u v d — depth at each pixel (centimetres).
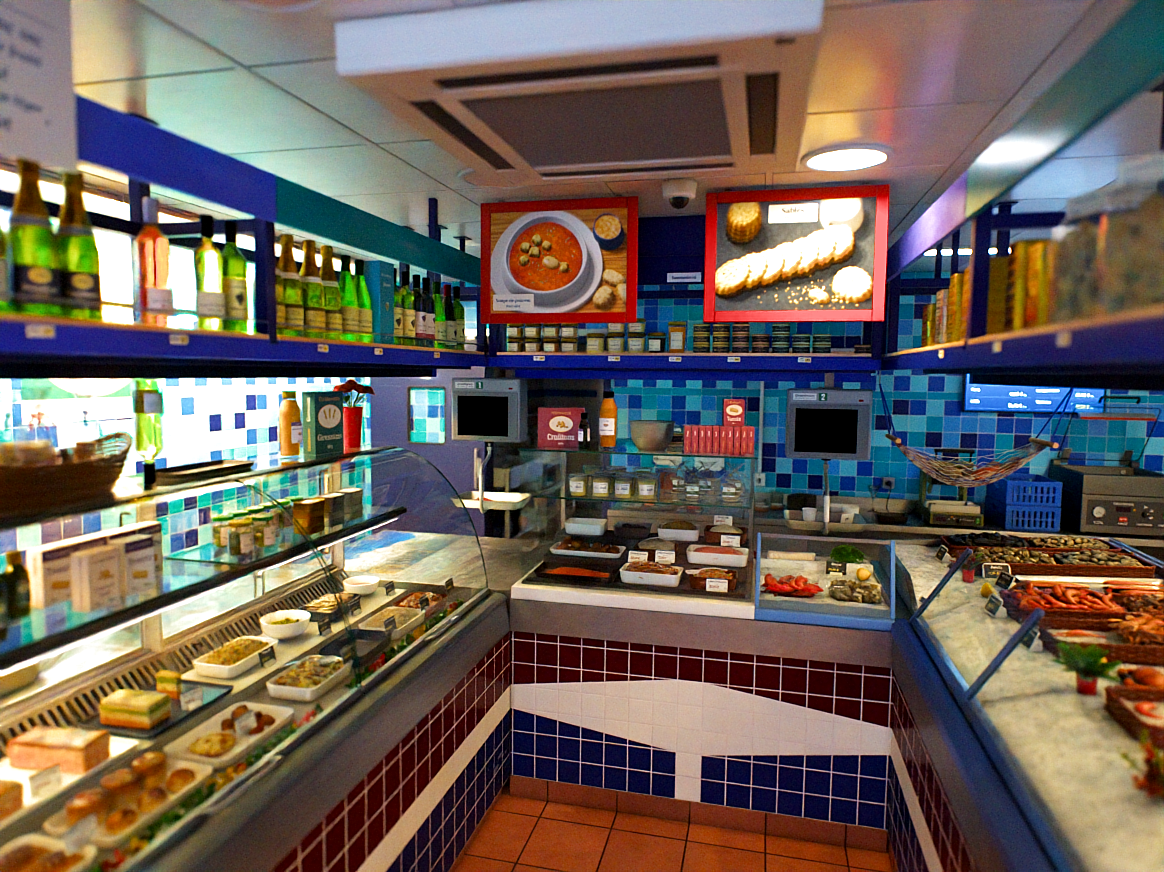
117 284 375.8
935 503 470.2
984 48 160.8
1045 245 157.8
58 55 138.4
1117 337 109.1
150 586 198.6
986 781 167.7
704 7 133.6
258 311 204.2
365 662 253.4
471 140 194.7
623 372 376.4
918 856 232.7
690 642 298.6
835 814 291.8
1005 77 176.1
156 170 162.7
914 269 493.9
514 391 373.7
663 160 211.0
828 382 345.6
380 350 262.4
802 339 329.5
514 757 323.0
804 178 268.7
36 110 134.6
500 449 853.2
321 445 288.0
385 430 602.9
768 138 190.4
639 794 310.0
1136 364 147.6
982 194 175.4
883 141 225.2
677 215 333.4
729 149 201.3
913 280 312.8
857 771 288.6
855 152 232.6
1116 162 244.4
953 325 231.3
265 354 202.2
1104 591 282.4
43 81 135.7
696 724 302.6
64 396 349.1
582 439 316.0
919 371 508.4
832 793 291.5
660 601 302.6
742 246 283.6
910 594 294.8
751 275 283.6
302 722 202.8
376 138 227.6
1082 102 120.3
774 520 482.0
